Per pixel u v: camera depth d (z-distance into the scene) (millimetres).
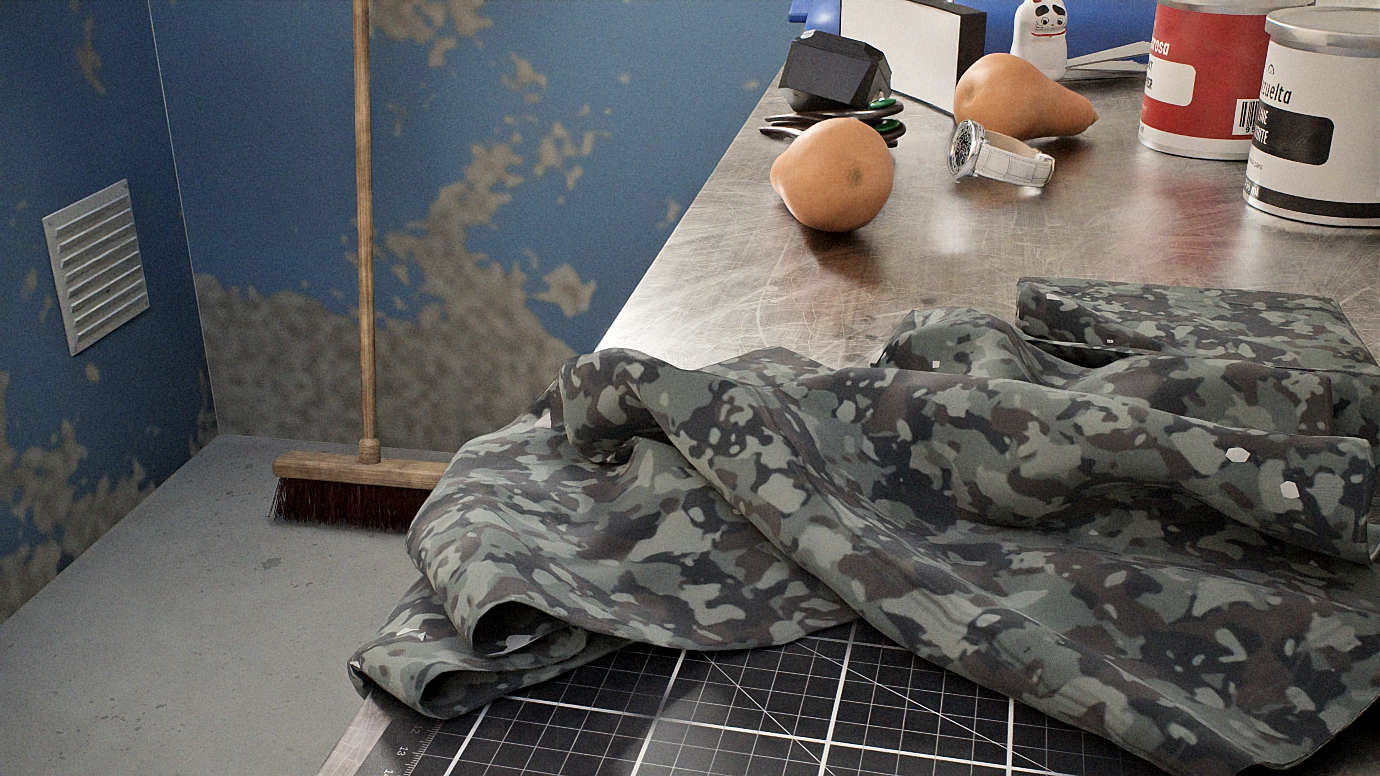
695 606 442
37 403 2022
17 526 1996
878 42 1192
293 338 2434
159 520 2253
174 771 1682
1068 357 598
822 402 516
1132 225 833
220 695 1821
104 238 2137
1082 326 605
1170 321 674
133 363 2258
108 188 2150
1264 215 850
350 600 2029
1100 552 463
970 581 441
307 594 2045
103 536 2207
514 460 534
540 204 2243
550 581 426
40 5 1967
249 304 2423
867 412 508
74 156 2068
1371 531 455
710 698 406
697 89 2118
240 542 2186
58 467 2081
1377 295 719
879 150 796
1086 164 963
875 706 402
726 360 643
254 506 2294
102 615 1998
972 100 978
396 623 445
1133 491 474
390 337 2396
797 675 416
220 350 2473
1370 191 816
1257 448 430
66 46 2031
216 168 2327
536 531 472
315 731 1750
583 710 401
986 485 474
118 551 2164
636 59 2117
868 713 399
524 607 434
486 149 2222
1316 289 728
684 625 432
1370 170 811
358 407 2466
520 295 2316
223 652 1911
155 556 2149
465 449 550
